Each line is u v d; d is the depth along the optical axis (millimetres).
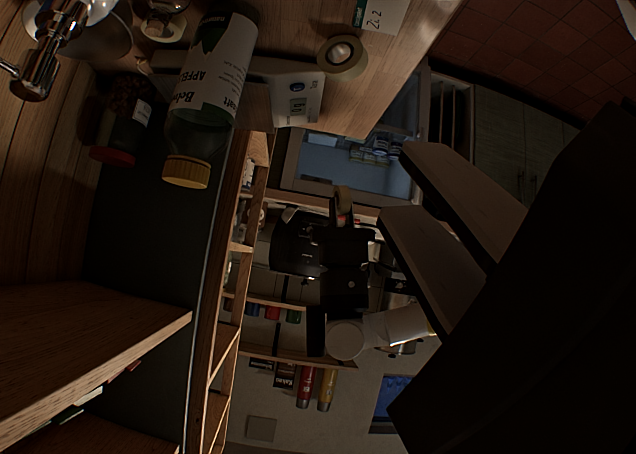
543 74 1413
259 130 594
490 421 62
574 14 907
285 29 371
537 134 1582
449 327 90
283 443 1892
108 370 271
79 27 131
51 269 492
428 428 79
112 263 613
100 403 578
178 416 589
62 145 475
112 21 339
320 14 332
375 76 444
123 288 610
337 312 596
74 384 206
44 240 464
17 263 393
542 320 50
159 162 639
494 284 62
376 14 312
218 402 1146
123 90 514
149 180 634
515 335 56
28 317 290
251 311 1830
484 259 78
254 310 1835
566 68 1274
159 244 623
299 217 1620
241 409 1904
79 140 525
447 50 1525
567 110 1635
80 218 578
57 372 205
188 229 629
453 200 90
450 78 1596
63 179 499
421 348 2003
